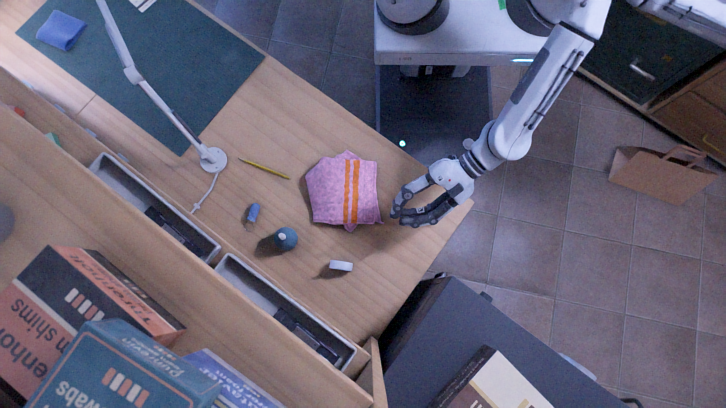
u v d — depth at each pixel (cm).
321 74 221.3
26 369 39.3
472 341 91.5
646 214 209.1
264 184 122.0
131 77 88.4
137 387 34.4
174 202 81.4
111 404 34.2
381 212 120.9
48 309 40.3
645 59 186.5
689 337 198.3
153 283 48.2
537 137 216.0
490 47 111.8
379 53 113.0
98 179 51.4
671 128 207.3
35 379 39.2
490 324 92.2
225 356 46.8
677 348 197.4
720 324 199.6
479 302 93.0
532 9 108.1
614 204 209.8
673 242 206.6
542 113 89.1
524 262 204.1
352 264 114.7
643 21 172.4
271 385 46.3
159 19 131.2
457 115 190.0
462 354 91.0
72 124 84.1
